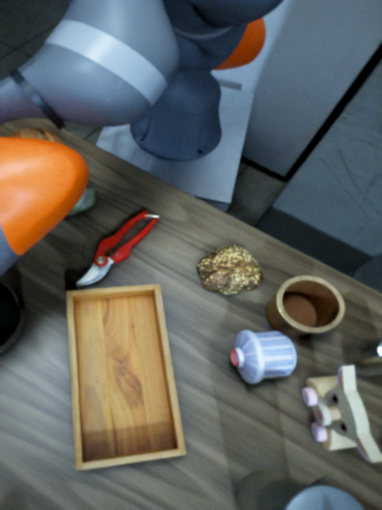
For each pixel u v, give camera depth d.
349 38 1.200
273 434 0.736
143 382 0.740
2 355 0.742
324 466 0.723
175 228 0.906
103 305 0.796
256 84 1.490
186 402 0.743
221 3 0.523
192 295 0.839
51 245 0.852
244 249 0.872
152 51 0.473
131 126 1.216
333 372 0.801
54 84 0.460
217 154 1.226
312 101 1.434
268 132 1.650
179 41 0.873
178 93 1.020
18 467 0.667
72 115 0.497
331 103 1.404
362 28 1.161
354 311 0.866
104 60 0.455
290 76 1.396
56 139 0.892
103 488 0.668
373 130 0.855
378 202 1.012
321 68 1.318
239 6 0.522
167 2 0.664
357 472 0.725
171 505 0.669
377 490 0.715
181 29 0.706
